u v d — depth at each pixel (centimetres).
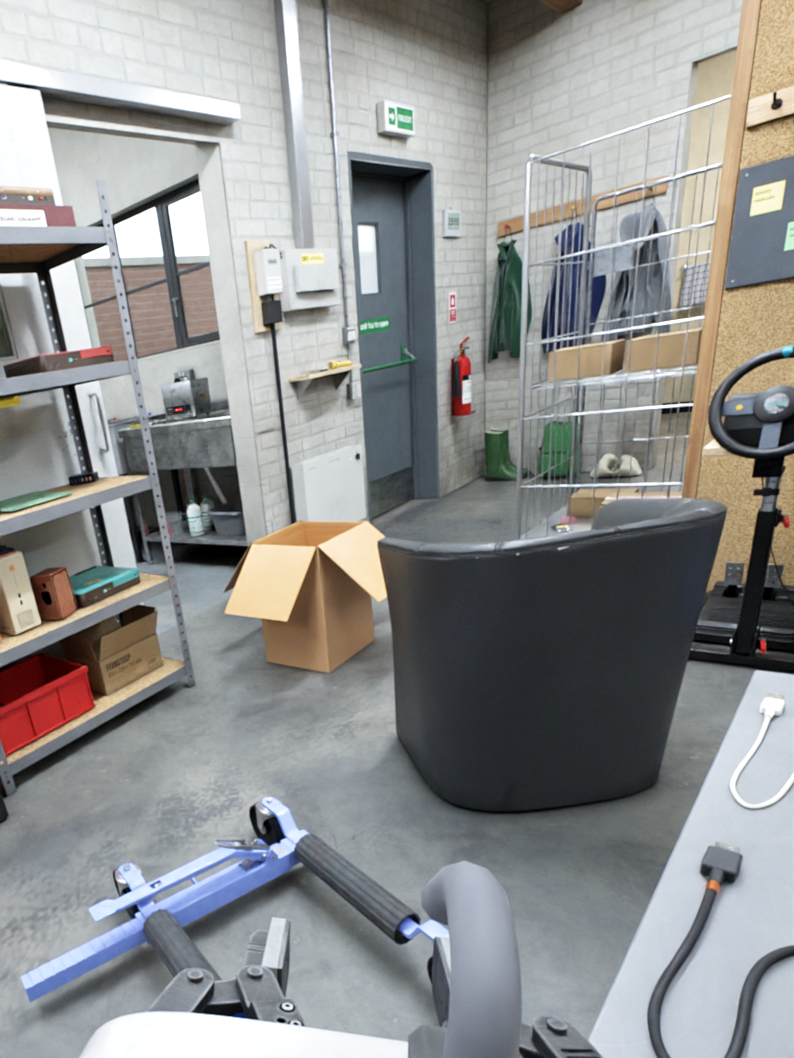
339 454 388.6
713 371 239.3
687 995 41.1
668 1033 39.2
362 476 409.4
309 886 158.9
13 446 248.3
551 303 473.1
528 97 439.6
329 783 195.3
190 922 148.8
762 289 222.7
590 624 140.4
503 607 141.1
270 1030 9.1
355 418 411.0
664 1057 37.5
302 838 155.9
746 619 209.0
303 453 381.1
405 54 383.2
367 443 458.2
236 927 151.2
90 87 244.1
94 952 139.9
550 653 144.4
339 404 397.0
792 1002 39.6
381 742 210.6
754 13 200.7
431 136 415.7
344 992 131.2
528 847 158.4
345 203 368.7
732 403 178.3
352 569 240.1
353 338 388.9
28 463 253.8
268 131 319.3
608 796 166.5
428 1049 7.3
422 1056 7.3
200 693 265.4
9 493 250.4
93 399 269.0
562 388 491.8
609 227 437.7
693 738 185.7
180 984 20.9
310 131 339.7
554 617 139.8
